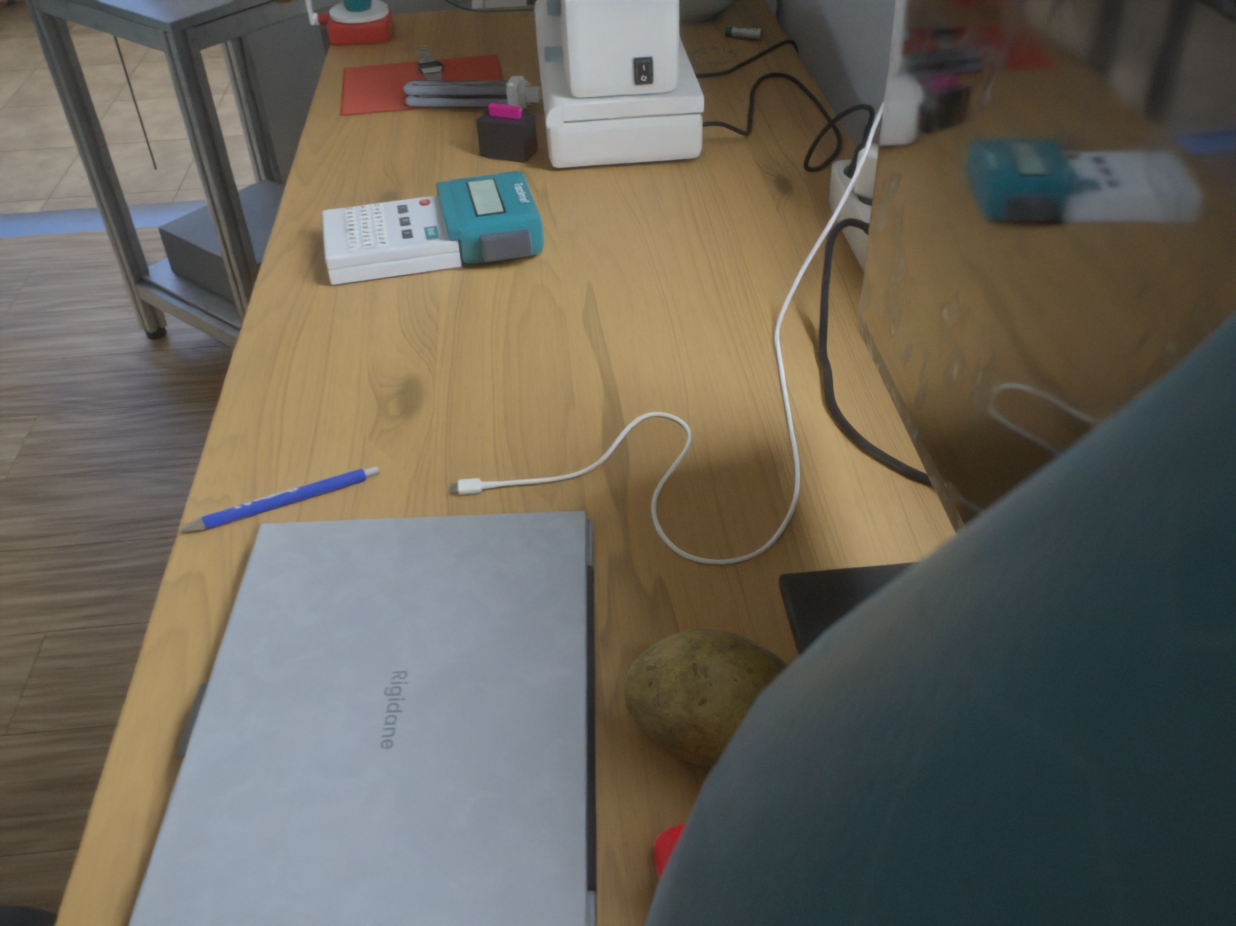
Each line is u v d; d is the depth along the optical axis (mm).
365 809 578
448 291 1016
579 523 742
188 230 2180
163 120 3260
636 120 1171
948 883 77
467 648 661
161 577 1794
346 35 1523
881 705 93
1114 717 69
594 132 1172
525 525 742
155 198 2862
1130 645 69
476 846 560
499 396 888
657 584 723
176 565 750
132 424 2114
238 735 617
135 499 1945
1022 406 515
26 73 3597
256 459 835
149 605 1746
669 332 953
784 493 788
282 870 552
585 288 1013
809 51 1582
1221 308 356
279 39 2494
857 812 89
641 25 1113
